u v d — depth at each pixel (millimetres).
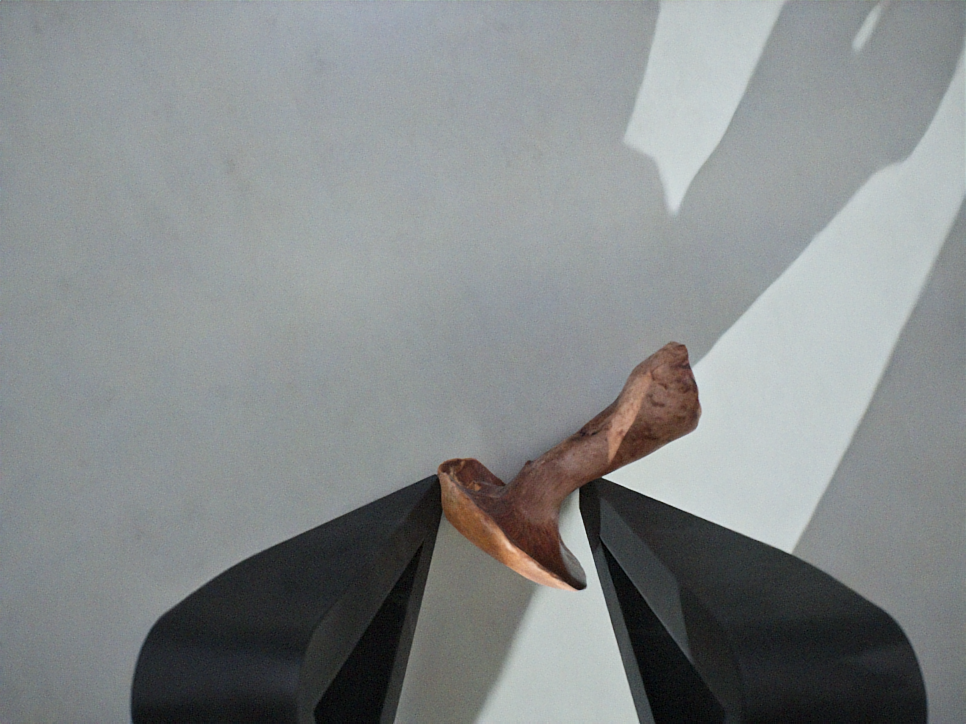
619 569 118
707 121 136
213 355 148
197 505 153
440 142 140
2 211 147
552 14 136
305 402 149
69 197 146
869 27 132
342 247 144
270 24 139
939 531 144
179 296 147
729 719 67
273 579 83
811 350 141
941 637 147
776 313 140
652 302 141
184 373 149
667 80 136
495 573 151
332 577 84
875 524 144
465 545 150
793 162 136
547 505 124
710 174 138
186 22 140
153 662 68
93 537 156
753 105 135
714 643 70
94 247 147
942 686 148
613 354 143
